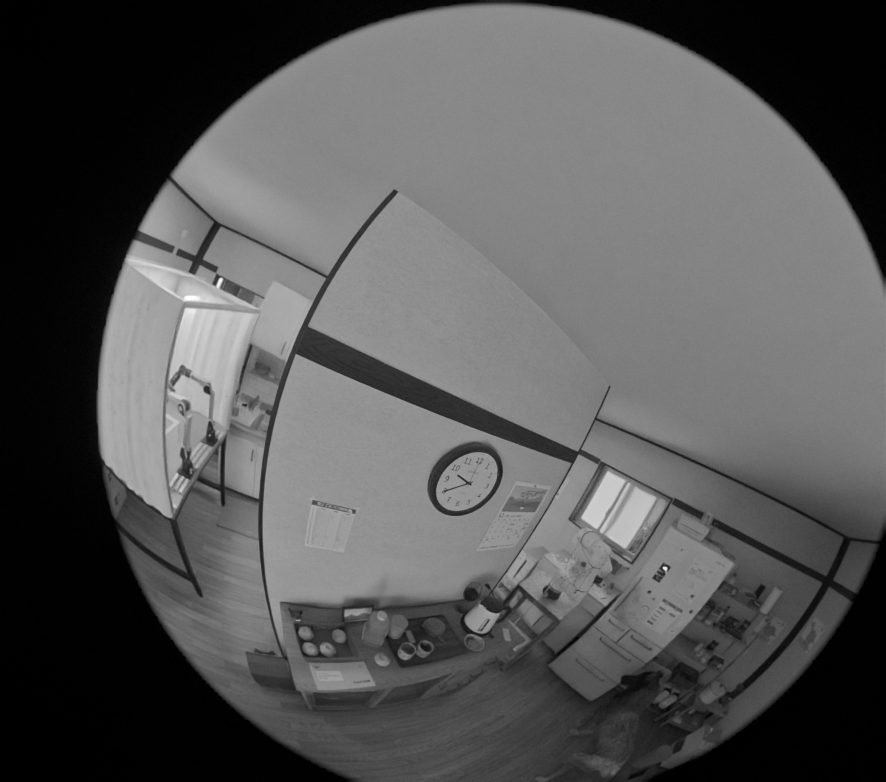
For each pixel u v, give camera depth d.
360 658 0.469
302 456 0.500
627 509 2.265
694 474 1.805
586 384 1.136
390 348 0.577
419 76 0.090
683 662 0.917
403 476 0.709
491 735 0.508
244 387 1.577
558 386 1.012
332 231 0.762
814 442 0.314
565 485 2.784
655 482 2.068
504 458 0.951
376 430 0.618
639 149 0.151
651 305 0.476
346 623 0.600
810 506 0.593
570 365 1.019
